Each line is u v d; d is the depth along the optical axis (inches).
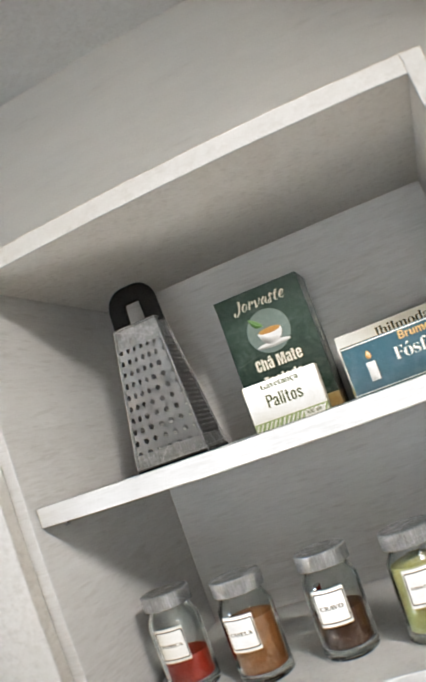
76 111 35.82
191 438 25.21
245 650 21.34
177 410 25.56
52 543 22.40
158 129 34.11
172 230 24.92
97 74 35.46
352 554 29.69
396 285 29.37
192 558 32.16
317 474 30.34
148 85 34.39
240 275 31.79
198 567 32.14
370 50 30.51
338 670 20.32
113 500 21.25
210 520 31.99
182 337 32.69
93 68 35.56
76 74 35.92
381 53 30.34
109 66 35.23
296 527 30.59
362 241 29.91
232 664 24.52
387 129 21.91
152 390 26.06
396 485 29.14
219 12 33.16
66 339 28.76
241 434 31.59
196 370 32.41
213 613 31.82
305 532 30.45
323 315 30.43
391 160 25.25
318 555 21.20
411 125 22.20
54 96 36.36
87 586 23.28
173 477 20.58
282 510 30.84
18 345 25.07
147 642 25.41
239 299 27.90
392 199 29.49
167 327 27.36
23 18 30.70
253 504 31.30
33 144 36.71
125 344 26.76
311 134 20.35
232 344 27.99
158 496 31.35
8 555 21.10
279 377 22.11
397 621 22.87
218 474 31.91
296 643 24.50
